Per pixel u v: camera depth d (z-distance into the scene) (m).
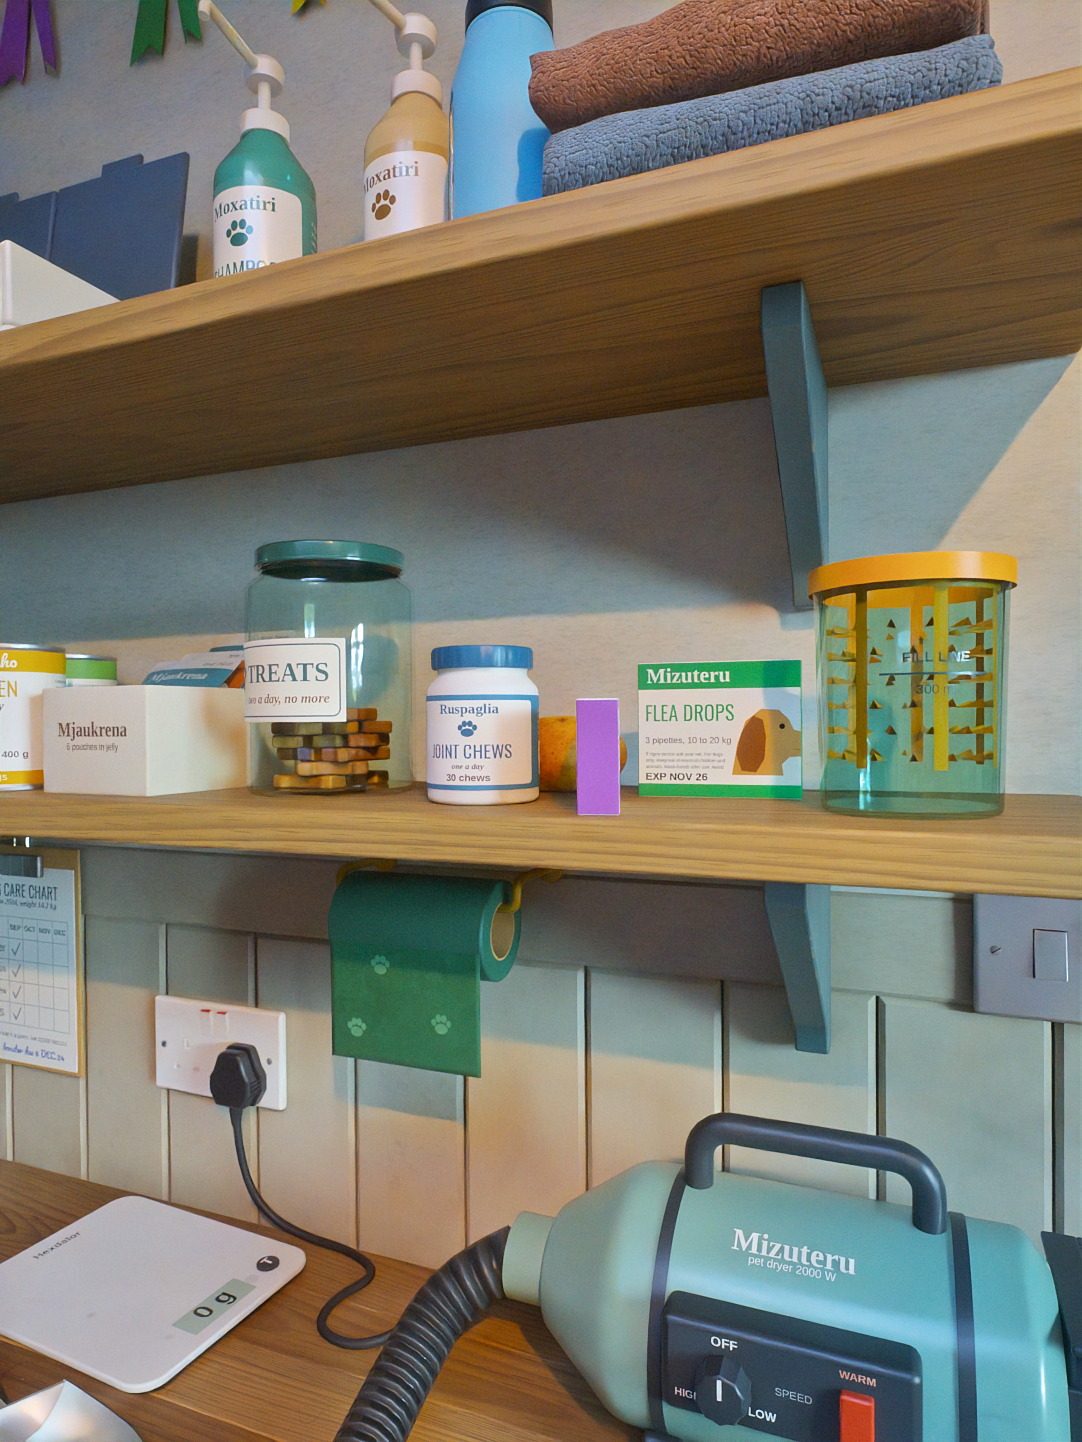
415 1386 0.543
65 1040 0.891
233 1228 0.767
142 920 0.864
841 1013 0.619
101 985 0.881
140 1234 0.759
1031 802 0.514
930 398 0.593
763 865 0.414
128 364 0.563
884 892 0.608
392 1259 0.751
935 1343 0.452
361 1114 0.769
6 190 0.917
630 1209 0.539
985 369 0.580
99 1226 0.772
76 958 0.884
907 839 0.390
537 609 0.701
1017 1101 0.579
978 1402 0.436
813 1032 0.597
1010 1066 0.580
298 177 0.634
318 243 0.774
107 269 0.757
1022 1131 0.578
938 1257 0.482
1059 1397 0.434
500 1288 0.584
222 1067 0.785
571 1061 0.695
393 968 0.639
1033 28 0.568
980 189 0.383
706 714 0.560
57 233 0.786
